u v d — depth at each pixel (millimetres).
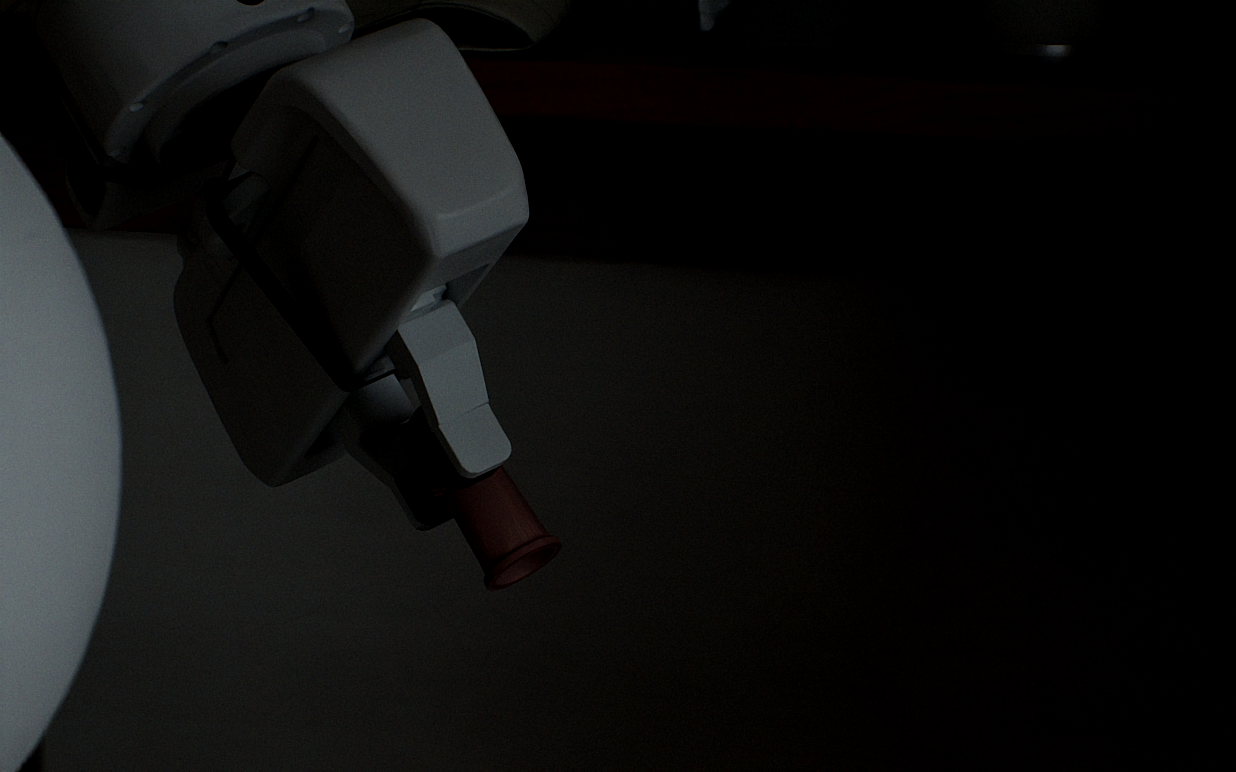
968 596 1282
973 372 1262
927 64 1118
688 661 1301
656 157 1236
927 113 1071
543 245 1248
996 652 1287
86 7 927
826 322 1263
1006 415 1264
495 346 1279
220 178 997
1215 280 1225
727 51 1135
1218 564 1269
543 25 1108
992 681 1289
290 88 868
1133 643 1280
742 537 1286
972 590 1282
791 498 1281
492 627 1306
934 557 1280
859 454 1274
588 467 1286
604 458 1285
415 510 946
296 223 922
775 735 1304
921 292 1256
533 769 1318
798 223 1236
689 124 1080
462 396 913
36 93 1101
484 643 1308
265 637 1317
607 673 1305
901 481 1275
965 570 1280
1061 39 1124
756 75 1074
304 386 955
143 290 1289
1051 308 1253
